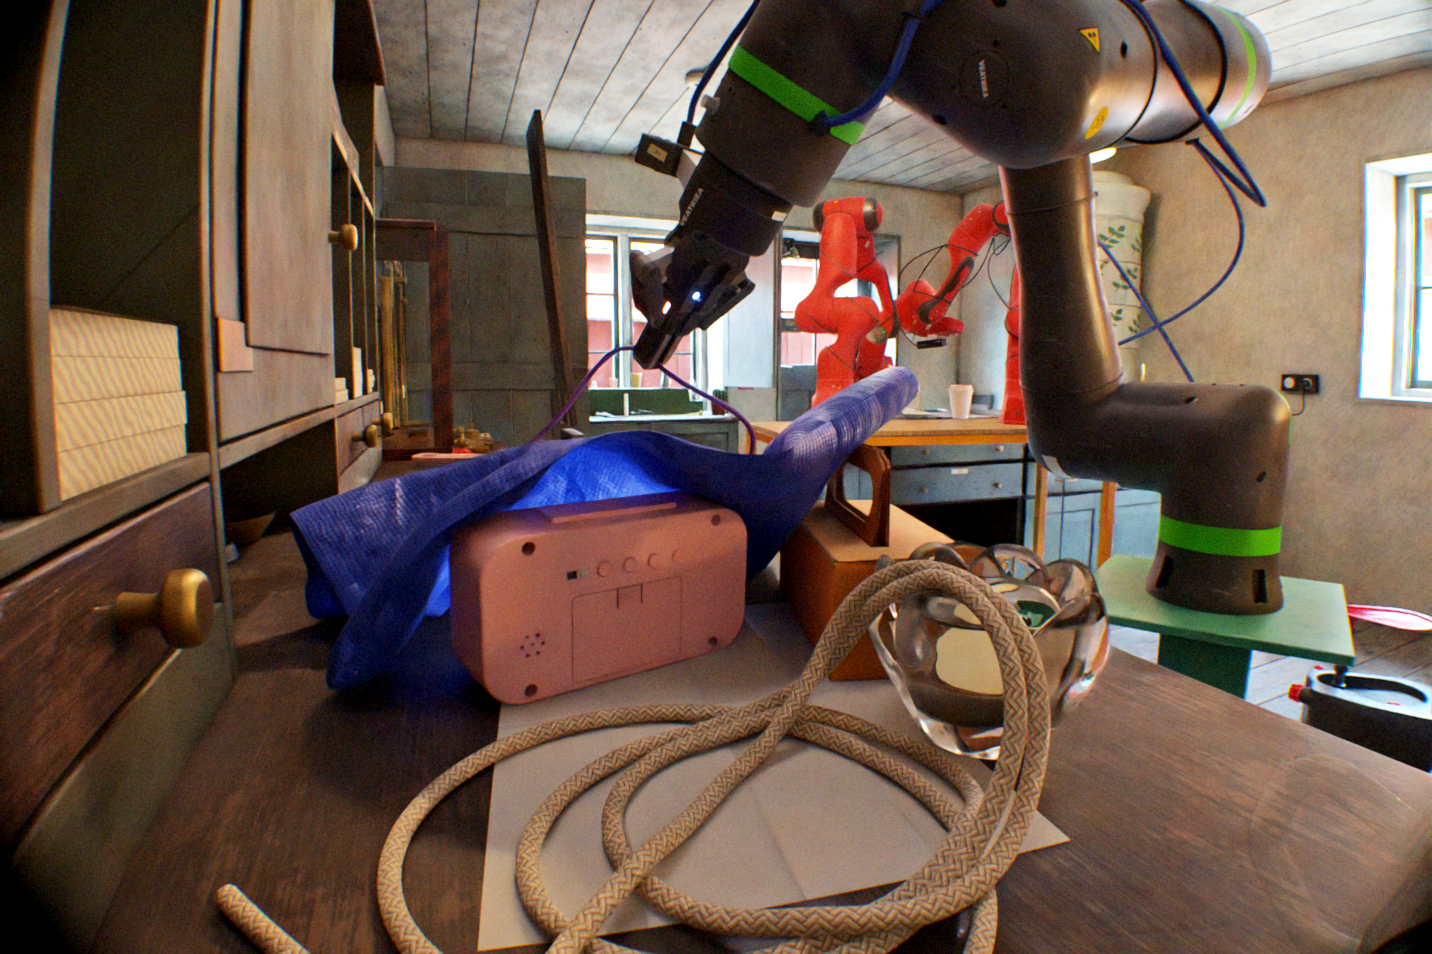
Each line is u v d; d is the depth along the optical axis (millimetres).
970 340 5589
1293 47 2658
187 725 240
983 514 3023
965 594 227
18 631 139
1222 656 791
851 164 4795
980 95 383
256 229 350
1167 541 828
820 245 2158
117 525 201
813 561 357
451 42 2883
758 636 377
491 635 285
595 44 2958
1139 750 257
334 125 676
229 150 311
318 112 519
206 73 275
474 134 4118
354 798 226
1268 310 3429
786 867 199
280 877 184
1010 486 2789
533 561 292
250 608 405
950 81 392
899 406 384
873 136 4195
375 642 291
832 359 2135
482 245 3407
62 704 156
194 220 278
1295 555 3342
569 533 300
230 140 312
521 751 260
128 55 259
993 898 176
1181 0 528
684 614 341
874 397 368
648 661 332
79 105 255
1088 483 2944
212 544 286
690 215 511
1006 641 211
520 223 3440
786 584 434
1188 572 796
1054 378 874
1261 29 2544
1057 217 806
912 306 2494
